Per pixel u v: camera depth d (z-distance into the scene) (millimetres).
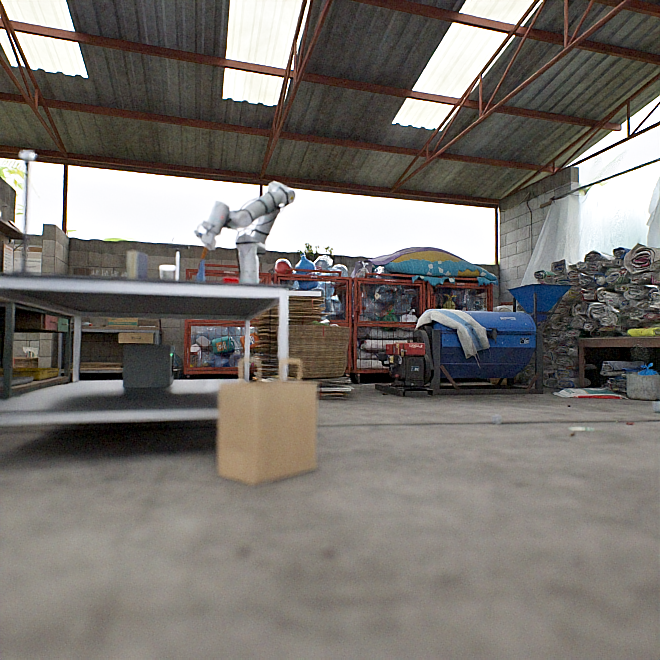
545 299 5573
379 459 2087
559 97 6331
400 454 2190
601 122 6643
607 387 5724
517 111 6433
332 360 4498
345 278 6609
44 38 5076
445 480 1761
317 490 1623
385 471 1882
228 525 1298
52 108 6071
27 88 5274
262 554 1117
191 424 3008
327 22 5007
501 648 776
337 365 4552
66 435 2612
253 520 1336
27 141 6716
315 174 7797
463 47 5442
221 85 5800
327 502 1497
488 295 7218
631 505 1503
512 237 8339
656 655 767
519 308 6890
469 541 1204
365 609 886
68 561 1079
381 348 6708
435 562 1083
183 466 1940
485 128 6845
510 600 924
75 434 2643
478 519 1360
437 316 5227
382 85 5908
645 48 5604
